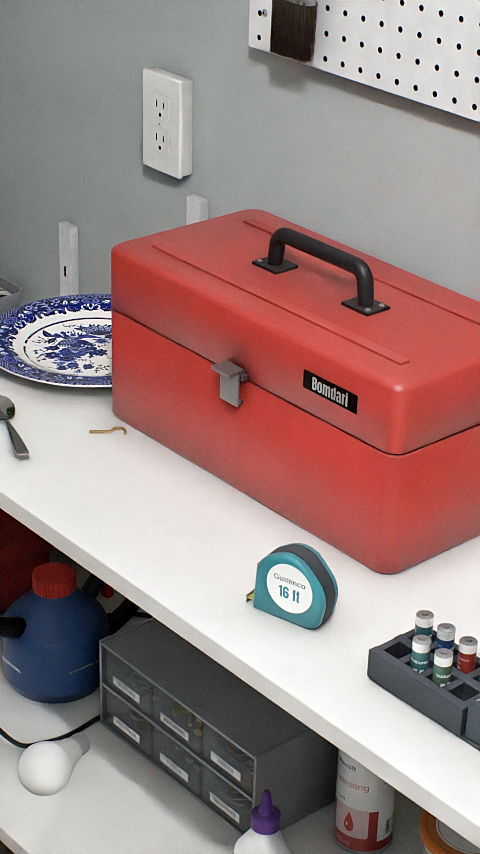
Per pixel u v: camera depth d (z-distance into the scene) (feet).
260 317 5.243
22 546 7.486
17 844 6.154
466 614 4.954
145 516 5.405
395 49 5.477
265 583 4.885
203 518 5.402
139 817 6.290
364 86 5.735
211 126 6.414
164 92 6.462
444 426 5.014
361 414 4.977
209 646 4.832
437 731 4.462
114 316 5.822
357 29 5.583
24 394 6.149
